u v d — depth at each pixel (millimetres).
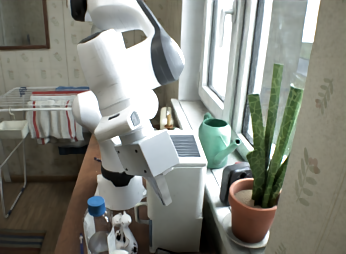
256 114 517
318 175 332
